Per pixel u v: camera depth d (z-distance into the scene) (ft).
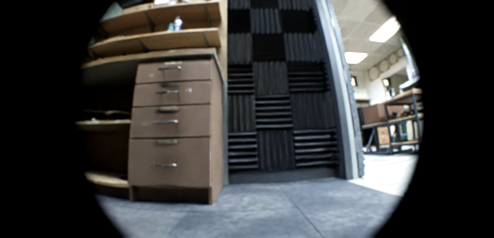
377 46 12.459
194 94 2.688
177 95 2.678
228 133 3.962
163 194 2.551
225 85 4.319
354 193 2.466
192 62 2.808
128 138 3.869
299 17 4.767
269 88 4.180
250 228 1.660
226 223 1.793
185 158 2.473
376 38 11.331
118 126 3.005
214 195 2.586
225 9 4.798
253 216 1.972
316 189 2.960
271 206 2.286
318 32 4.407
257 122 4.011
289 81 4.282
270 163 3.883
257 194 2.907
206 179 2.418
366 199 2.115
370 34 10.955
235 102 4.129
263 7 4.763
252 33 4.580
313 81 4.313
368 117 8.180
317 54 4.482
